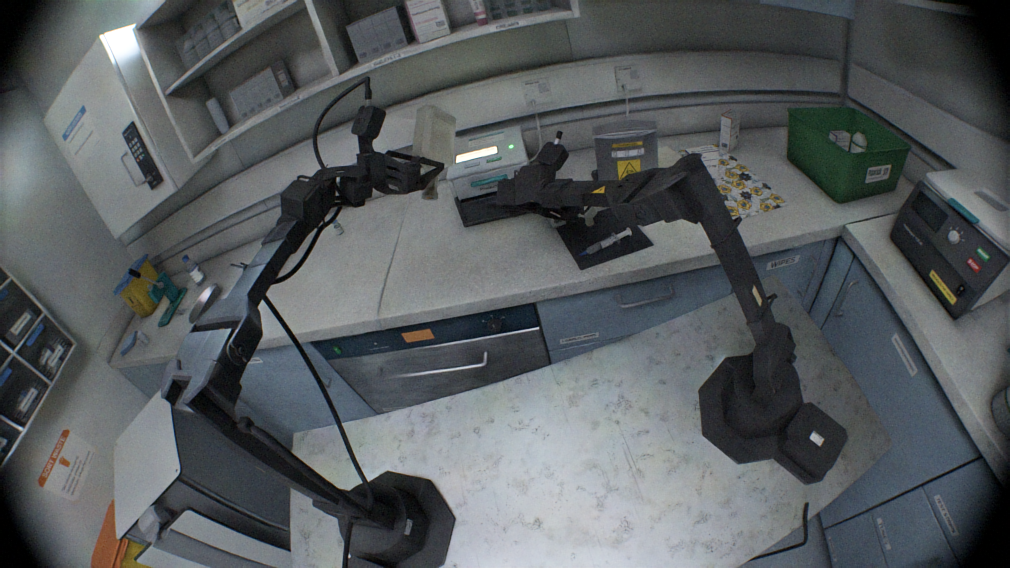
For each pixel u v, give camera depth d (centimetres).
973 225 32.4
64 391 79.2
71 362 86.9
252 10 65.5
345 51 83.0
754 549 35.5
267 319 95.5
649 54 93.8
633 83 100.0
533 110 107.6
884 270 54.4
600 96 104.0
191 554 58.5
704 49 93.2
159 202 89.1
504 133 102.4
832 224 69.0
